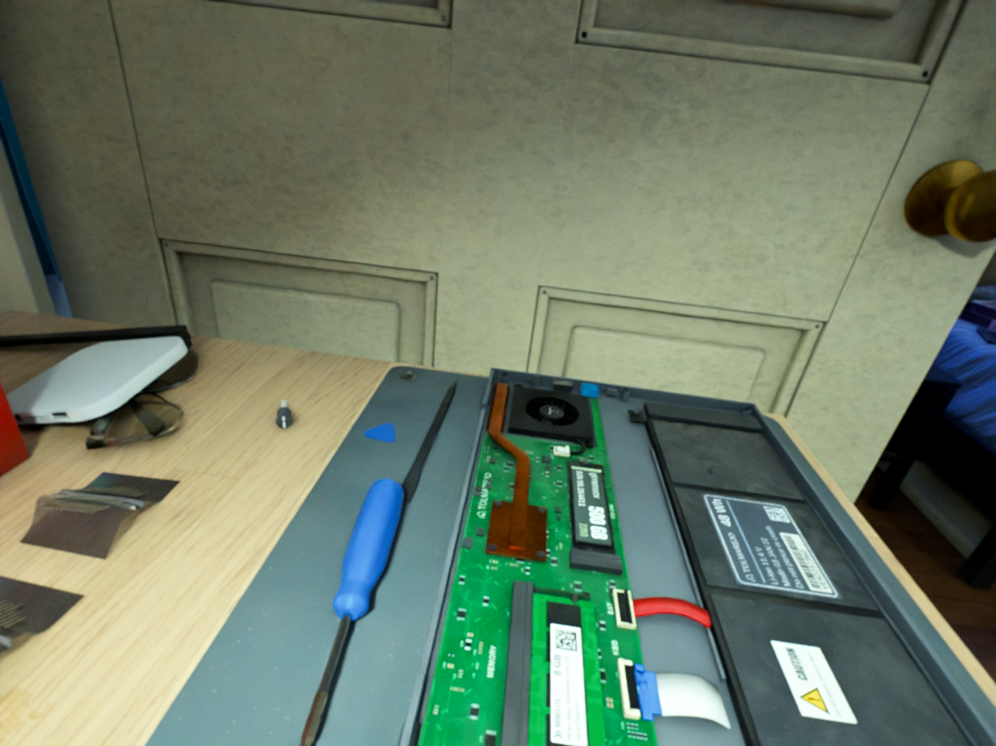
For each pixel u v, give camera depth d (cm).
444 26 40.5
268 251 49.8
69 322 44.9
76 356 36.4
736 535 26.9
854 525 31.2
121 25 41.9
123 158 46.7
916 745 18.2
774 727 18.3
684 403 41.1
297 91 43.1
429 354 53.9
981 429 142.1
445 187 45.8
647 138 42.8
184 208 48.4
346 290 52.3
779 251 46.2
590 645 20.5
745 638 21.4
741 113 41.4
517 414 35.9
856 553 26.7
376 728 18.2
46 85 44.4
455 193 45.9
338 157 45.3
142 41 42.3
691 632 22.1
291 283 52.4
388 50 41.3
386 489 26.6
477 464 31.1
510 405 37.9
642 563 25.4
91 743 17.1
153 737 17.2
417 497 29.2
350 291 52.4
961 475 142.5
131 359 34.4
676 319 51.1
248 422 34.4
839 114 41.0
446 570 23.1
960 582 136.5
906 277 46.3
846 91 40.2
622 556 25.3
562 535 26.2
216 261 52.0
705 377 53.0
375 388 40.2
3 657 19.2
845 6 38.3
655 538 27.0
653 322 51.4
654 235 46.3
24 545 23.8
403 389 40.2
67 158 47.1
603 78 41.0
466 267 49.0
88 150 46.6
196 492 28.0
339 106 43.4
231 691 18.8
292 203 47.5
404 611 22.6
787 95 40.6
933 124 40.8
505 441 32.5
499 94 42.1
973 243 44.6
